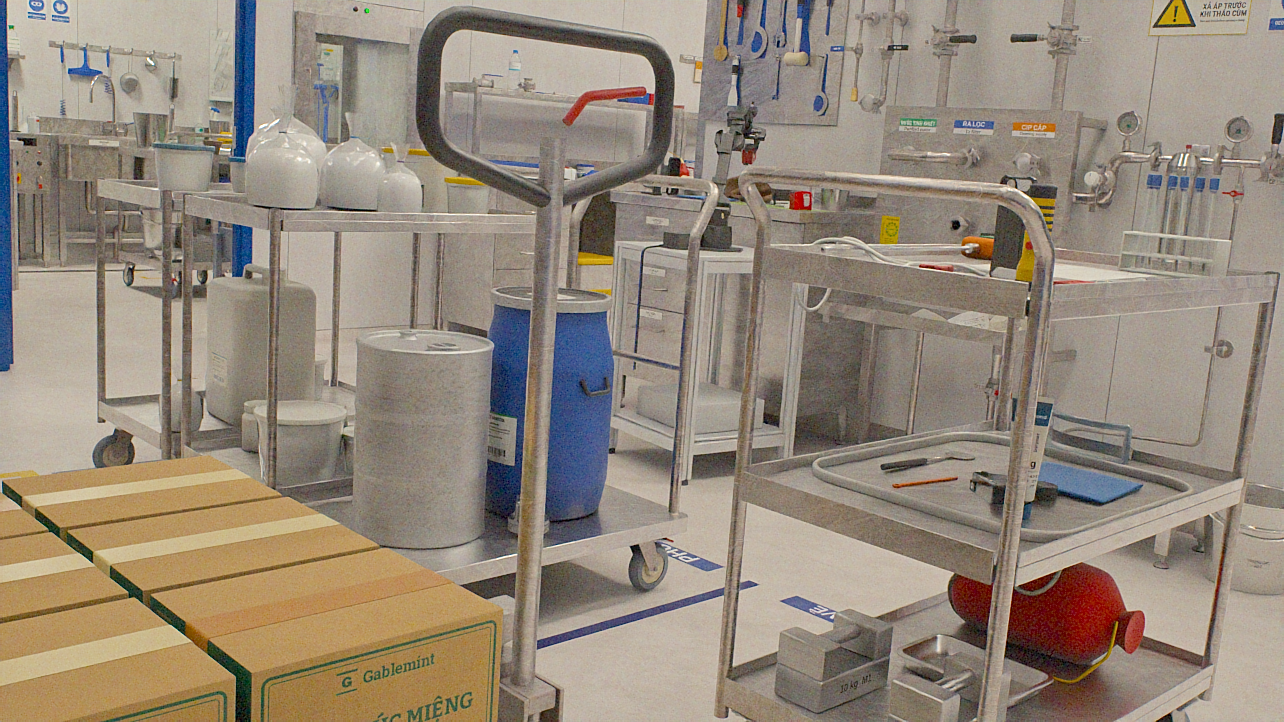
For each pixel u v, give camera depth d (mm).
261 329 3478
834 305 4193
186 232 3116
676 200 4711
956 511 1819
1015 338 2464
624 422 4254
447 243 6176
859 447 2189
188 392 3191
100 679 1031
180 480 1610
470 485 2652
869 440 4738
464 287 6095
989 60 4255
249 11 5425
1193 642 2940
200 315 6769
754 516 3717
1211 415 3788
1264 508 3250
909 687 1808
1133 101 3898
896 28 4522
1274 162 3463
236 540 1395
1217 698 2625
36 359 5272
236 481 1626
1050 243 1535
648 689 2470
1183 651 2273
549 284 1562
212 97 9460
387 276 6151
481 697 1252
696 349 3933
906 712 1813
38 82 8659
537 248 1557
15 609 1161
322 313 5937
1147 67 3858
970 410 4406
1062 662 2220
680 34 7241
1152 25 3835
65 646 1089
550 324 1574
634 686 2479
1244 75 3649
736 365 4583
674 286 4793
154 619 1161
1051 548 1684
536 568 1632
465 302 6097
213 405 3623
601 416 2869
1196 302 1878
